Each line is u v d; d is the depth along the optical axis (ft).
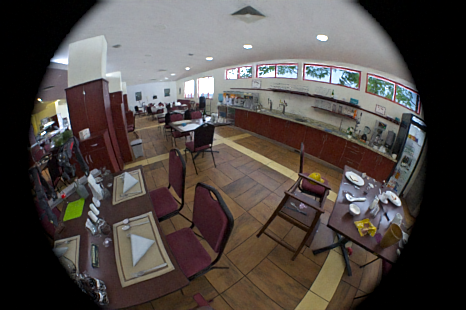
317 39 4.764
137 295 0.816
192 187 6.722
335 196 5.816
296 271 2.780
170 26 4.716
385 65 2.998
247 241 4.072
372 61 3.704
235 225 4.738
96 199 2.060
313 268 2.715
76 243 1.015
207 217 2.379
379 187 2.725
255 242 4.019
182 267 2.009
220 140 13.114
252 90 15.354
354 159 6.729
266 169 8.553
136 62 9.962
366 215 1.921
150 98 32.731
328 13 2.188
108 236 1.523
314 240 3.735
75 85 3.098
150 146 11.373
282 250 3.610
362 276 1.589
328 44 4.797
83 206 1.872
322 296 1.689
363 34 2.118
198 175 7.728
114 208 2.168
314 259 3.016
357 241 1.434
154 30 4.720
